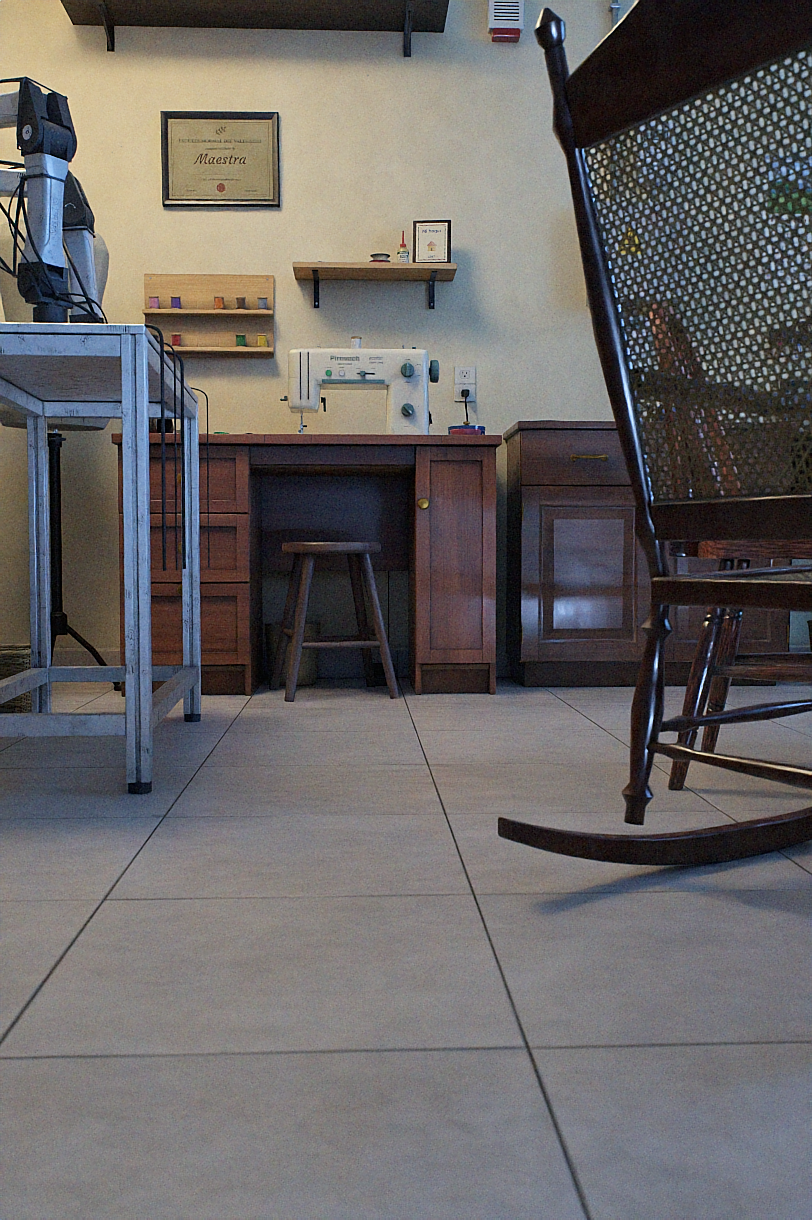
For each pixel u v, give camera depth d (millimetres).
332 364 3571
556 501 3595
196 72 3820
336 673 3934
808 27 1092
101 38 3801
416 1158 801
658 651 1497
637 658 3631
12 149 3805
